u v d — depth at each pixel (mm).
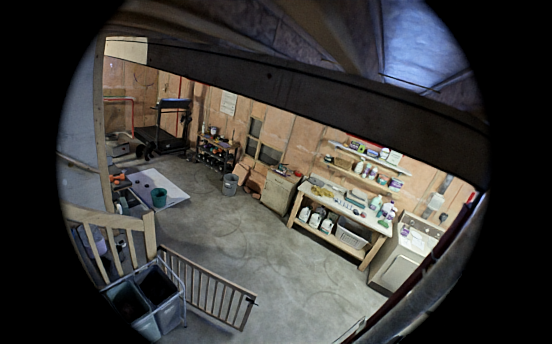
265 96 1007
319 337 1842
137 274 1343
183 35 939
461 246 584
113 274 1530
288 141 3670
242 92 1077
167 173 3912
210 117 4551
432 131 671
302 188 3053
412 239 2376
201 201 3424
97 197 1790
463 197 2375
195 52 1196
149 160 4163
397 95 699
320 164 3388
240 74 1056
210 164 4354
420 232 2544
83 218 928
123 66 4385
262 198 3701
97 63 1347
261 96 1020
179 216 2957
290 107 950
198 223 2940
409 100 682
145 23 756
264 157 4147
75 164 1439
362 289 2536
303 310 2105
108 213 1083
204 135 4266
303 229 3444
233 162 4331
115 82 4383
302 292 2323
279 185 3426
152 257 1539
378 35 747
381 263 2489
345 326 2002
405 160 2717
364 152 2970
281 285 2351
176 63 1315
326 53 1576
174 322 1473
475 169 610
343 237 3070
